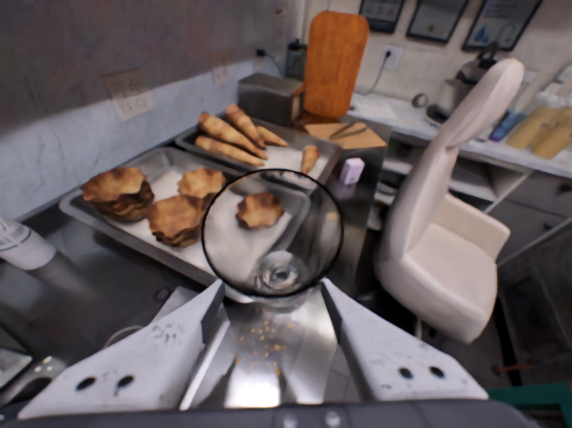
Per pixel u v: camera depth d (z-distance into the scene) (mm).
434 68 1287
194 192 605
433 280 825
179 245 453
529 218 1201
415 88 1385
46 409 57
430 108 1242
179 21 661
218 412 50
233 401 331
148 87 647
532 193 1118
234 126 778
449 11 1111
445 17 1129
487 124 661
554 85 1123
